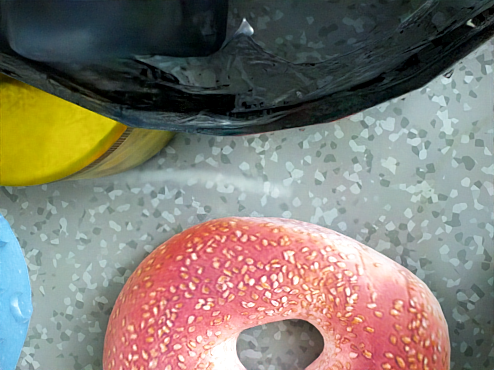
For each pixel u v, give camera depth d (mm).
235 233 223
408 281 222
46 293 258
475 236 231
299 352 243
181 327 222
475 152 230
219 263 221
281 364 244
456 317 234
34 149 201
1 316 74
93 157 200
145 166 249
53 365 259
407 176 234
